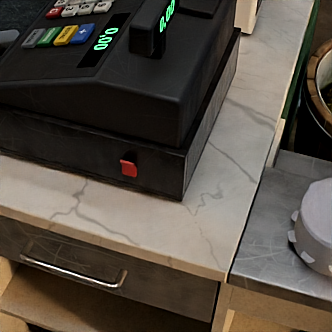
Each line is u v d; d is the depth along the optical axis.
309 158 1.092
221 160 0.961
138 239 0.865
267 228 0.871
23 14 2.800
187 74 0.808
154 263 0.902
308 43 1.262
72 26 0.925
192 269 0.848
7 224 0.979
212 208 0.898
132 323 1.257
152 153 0.844
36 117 0.884
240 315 1.239
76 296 1.304
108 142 0.861
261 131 1.001
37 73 0.868
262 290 0.824
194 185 0.928
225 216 0.888
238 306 0.902
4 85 0.878
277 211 0.890
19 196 0.923
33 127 0.898
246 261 0.835
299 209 0.833
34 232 0.965
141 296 0.981
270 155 1.005
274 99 1.051
